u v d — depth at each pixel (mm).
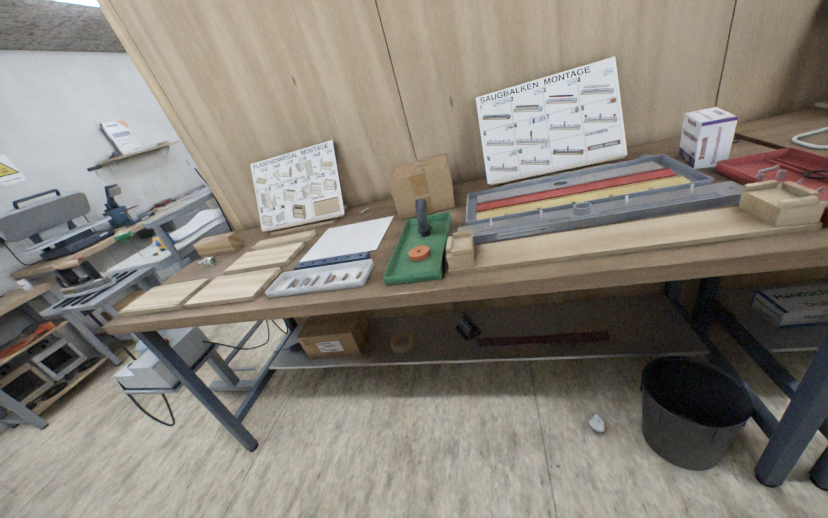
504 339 1317
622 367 1299
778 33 860
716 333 1309
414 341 1466
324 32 1065
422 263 781
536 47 978
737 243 542
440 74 1067
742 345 1066
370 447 1312
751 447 965
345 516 1119
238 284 967
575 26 933
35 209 2213
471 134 1151
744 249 525
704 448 878
